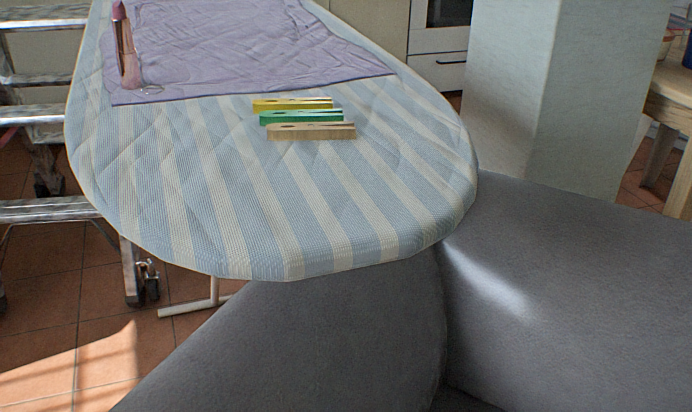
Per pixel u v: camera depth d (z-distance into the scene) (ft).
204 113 1.644
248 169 1.346
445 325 2.261
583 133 3.291
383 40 8.747
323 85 1.860
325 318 1.758
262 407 1.494
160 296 5.204
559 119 3.170
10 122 4.466
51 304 5.055
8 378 4.286
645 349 1.928
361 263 1.117
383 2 8.428
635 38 3.059
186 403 1.389
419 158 1.414
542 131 3.172
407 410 1.932
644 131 6.023
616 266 2.037
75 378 4.321
